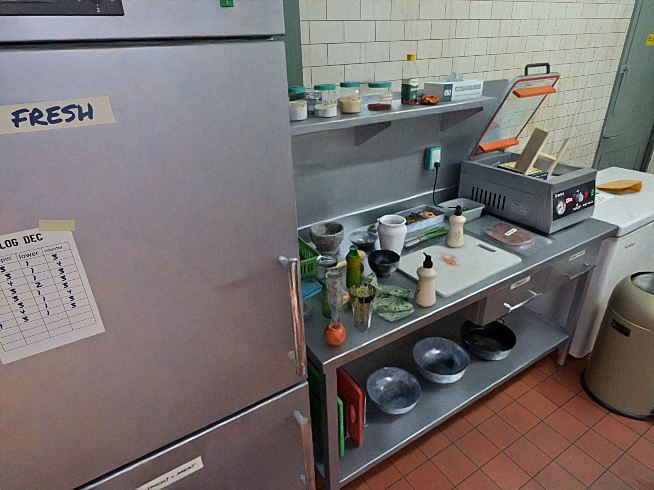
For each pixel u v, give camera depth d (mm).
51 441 741
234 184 748
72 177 608
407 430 1663
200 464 956
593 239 1773
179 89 641
